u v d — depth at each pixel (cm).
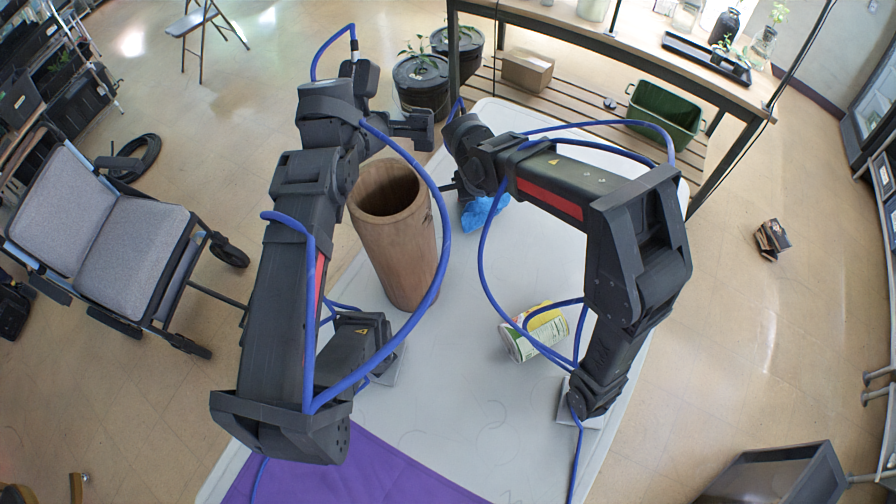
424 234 50.0
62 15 239.4
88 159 198.1
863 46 145.6
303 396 24.3
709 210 166.6
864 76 162.3
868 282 141.7
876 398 111.4
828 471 66.2
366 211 52.8
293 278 29.7
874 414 107.9
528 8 112.4
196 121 214.3
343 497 56.3
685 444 119.5
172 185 188.9
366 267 76.1
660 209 31.7
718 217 164.6
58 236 92.0
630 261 28.4
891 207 129.6
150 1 372.9
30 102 124.3
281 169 34.3
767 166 180.6
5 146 120.1
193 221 122.9
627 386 63.0
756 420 119.6
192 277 160.4
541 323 61.9
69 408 128.5
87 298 108.9
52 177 85.3
